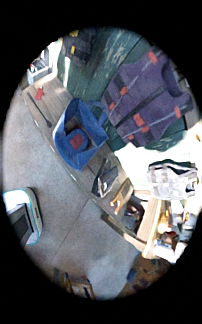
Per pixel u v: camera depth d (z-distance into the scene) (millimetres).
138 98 233
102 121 482
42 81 432
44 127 454
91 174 632
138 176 730
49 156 826
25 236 280
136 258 1484
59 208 814
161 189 430
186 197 295
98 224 1069
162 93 164
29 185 631
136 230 1212
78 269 741
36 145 732
